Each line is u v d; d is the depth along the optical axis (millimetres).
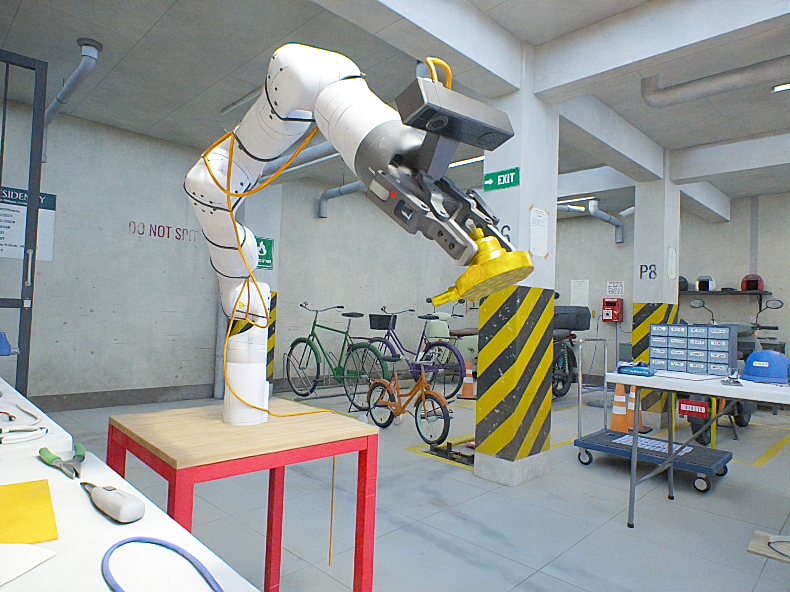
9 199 4296
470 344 7542
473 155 5326
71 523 596
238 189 816
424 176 449
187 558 519
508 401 3028
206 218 852
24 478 740
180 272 5310
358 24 2454
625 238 7676
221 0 2798
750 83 2639
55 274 4532
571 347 6764
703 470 2993
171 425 1126
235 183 809
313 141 4822
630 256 7609
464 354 7470
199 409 1312
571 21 2870
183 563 514
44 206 4470
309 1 2777
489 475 3097
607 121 3977
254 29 3077
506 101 3149
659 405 4788
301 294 6369
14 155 4323
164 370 5198
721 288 6496
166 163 5208
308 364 5850
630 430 4620
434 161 456
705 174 4711
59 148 4551
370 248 7184
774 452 4062
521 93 3075
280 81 562
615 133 4086
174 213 5265
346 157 510
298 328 6339
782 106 3866
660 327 2865
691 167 4798
